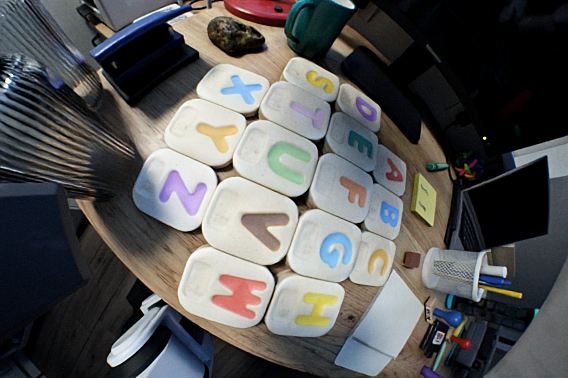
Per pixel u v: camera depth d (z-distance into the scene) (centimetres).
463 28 9.4
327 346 14.7
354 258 15.2
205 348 26.1
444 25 10.9
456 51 12.4
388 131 23.3
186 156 13.2
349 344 15.3
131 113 12.7
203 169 13.5
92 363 35.7
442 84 26.2
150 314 21.7
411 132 24.0
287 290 13.0
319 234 14.5
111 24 17.6
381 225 18.1
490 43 8.0
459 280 15.5
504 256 27.2
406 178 22.8
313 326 12.8
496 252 29.7
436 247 23.5
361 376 15.0
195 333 31.9
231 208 12.9
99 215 10.4
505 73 8.8
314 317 13.2
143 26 7.3
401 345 17.2
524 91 7.9
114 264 58.6
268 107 15.3
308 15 14.3
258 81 16.6
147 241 11.7
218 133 14.5
